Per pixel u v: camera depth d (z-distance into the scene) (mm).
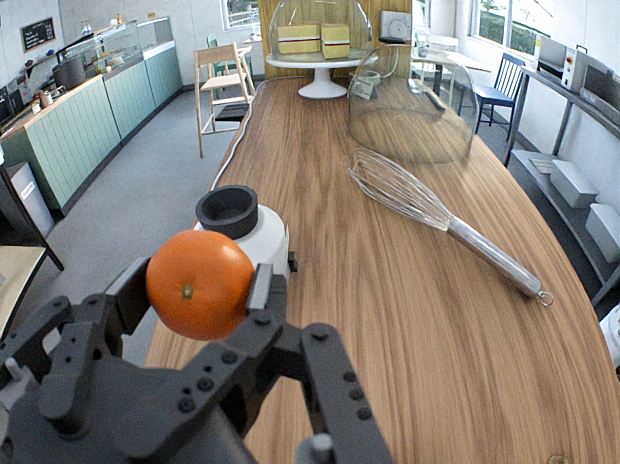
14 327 1122
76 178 2036
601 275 972
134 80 2779
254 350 82
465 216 356
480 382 202
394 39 630
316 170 446
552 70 1356
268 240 247
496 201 377
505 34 2283
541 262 288
